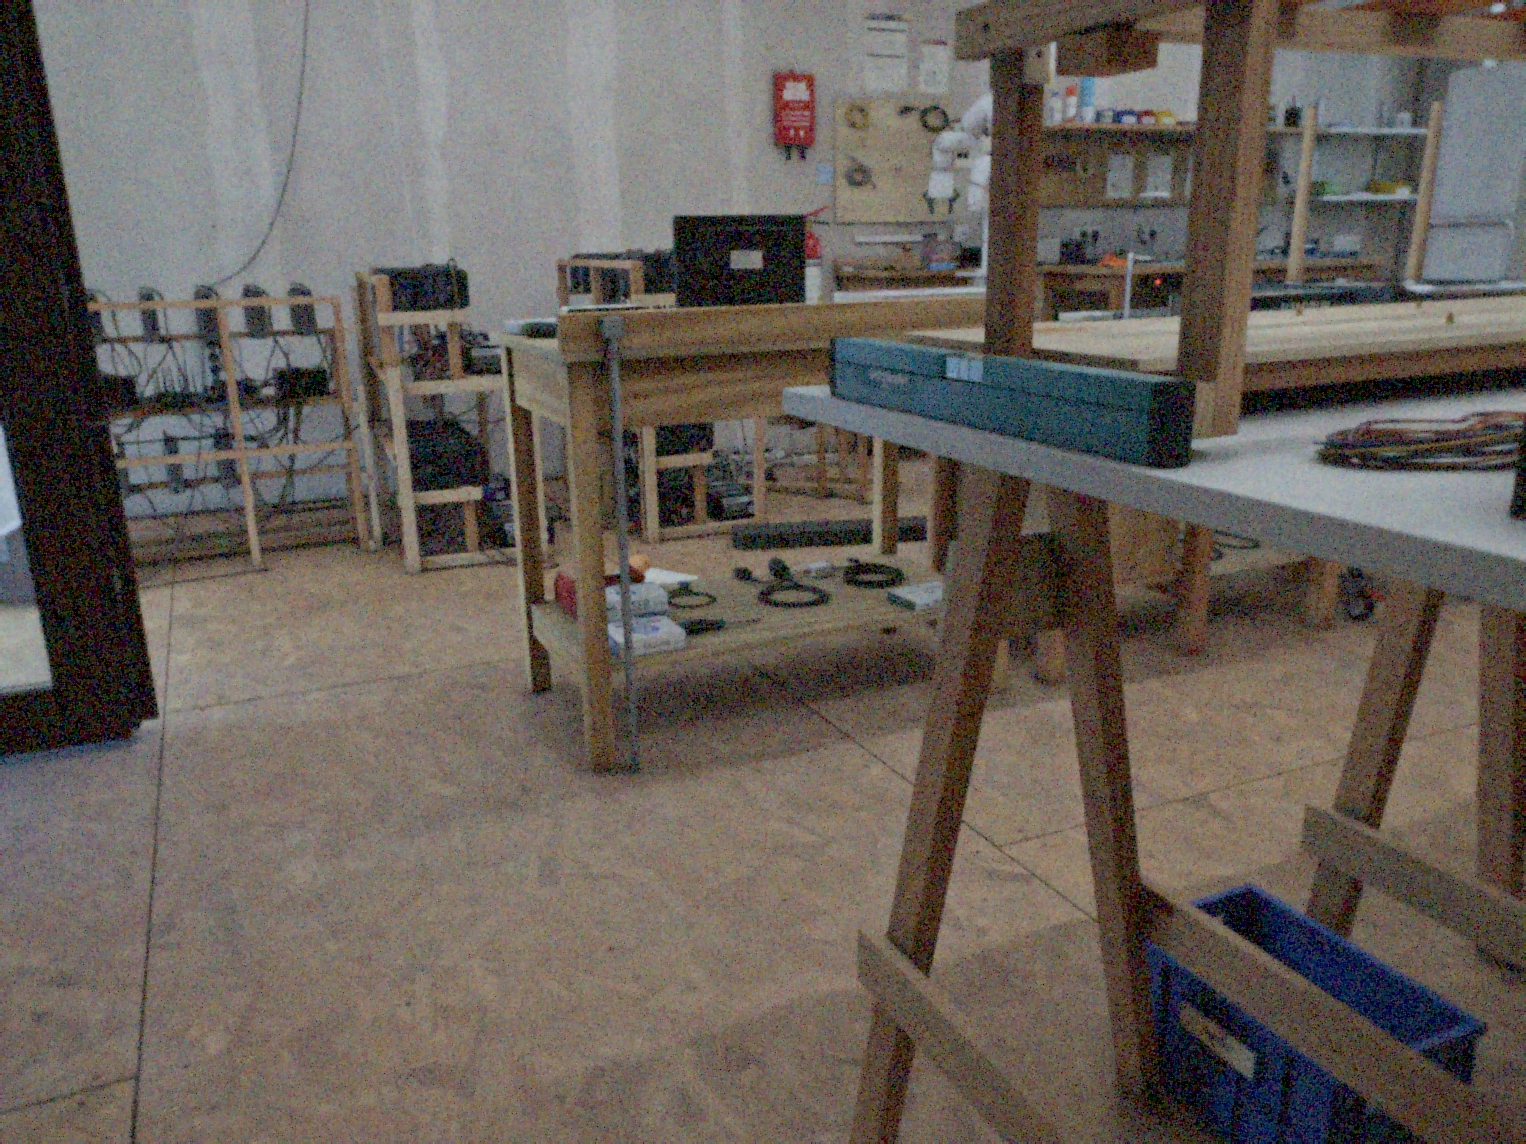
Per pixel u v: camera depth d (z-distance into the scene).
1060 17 0.734
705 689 2.573
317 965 1.610
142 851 1.926
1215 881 1.777
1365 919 1.674
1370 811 1.359
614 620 2.285
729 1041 1.440
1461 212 4.053
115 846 1.944
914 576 2.671
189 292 4.201
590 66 4.579
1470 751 2.205
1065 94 5.410
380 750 2.292
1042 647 2.566
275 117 4.181
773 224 2.199
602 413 2.024
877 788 2.094
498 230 4.583
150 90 4.011
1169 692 2.510
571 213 4.682
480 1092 1.363
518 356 2.326
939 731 1.095
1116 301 5.096
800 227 2.219
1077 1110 1.318
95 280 4.077
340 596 3.314
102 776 2.205
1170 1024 1.326
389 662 2.778
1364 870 1.344
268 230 4.224
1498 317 1.048
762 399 2.142
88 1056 1.441
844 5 4.941
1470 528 0.523
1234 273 0.669
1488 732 1.467
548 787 2.122
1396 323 1.009
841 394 0.992
